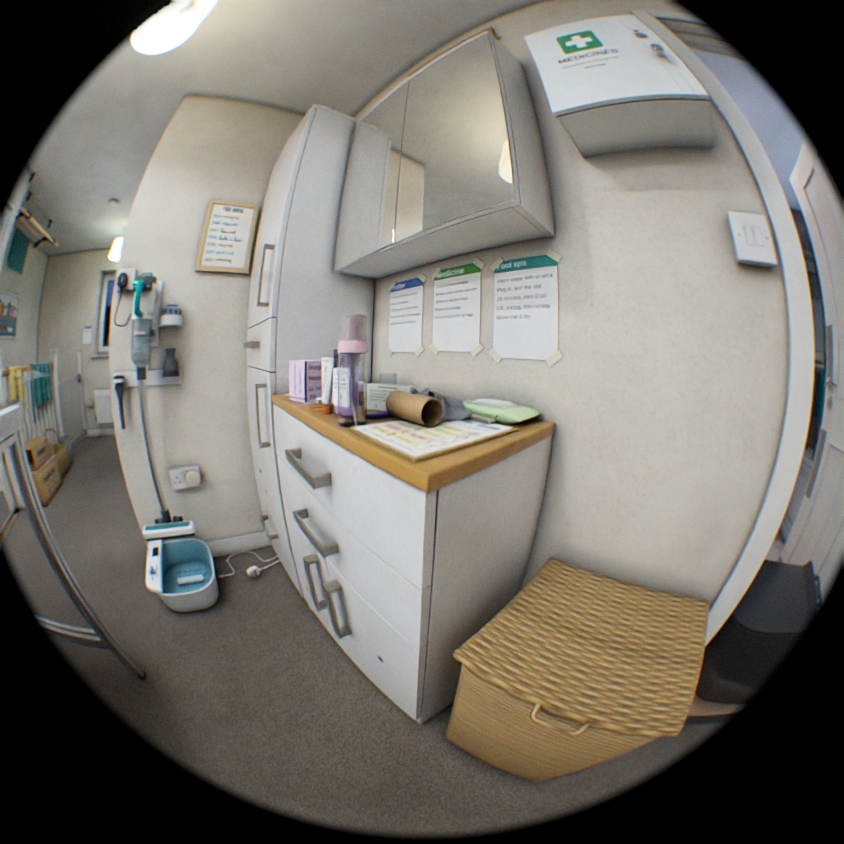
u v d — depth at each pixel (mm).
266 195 954
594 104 243
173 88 395
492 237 524
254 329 896
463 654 268
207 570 835
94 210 893
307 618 771
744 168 147
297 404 596
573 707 142
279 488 748
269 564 1035
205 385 971
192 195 772
